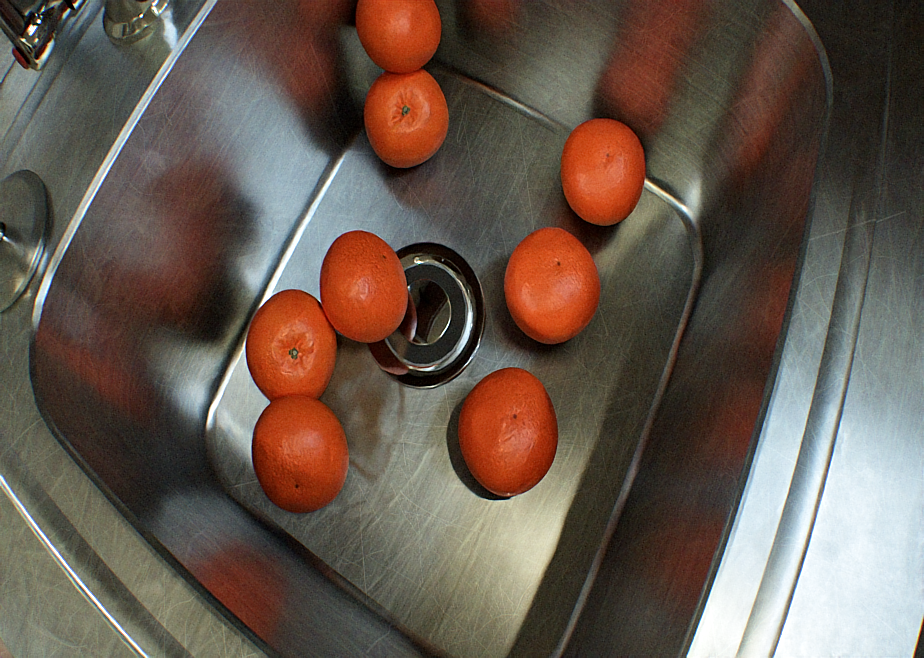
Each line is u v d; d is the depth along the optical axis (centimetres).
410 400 43.5
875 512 22.1
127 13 27.9
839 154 26.5
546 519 41.2
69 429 25.0
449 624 39.4
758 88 34.6
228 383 44.0
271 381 39.4
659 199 47.4
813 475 22.3
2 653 101.6
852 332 23.9
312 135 44.3
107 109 27.9
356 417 43.2
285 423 36.9
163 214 32.5
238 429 43.1
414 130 44.5
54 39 23.8
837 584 21.5
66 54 29.3
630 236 46.6
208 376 42.4
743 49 33.8
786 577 21.3
